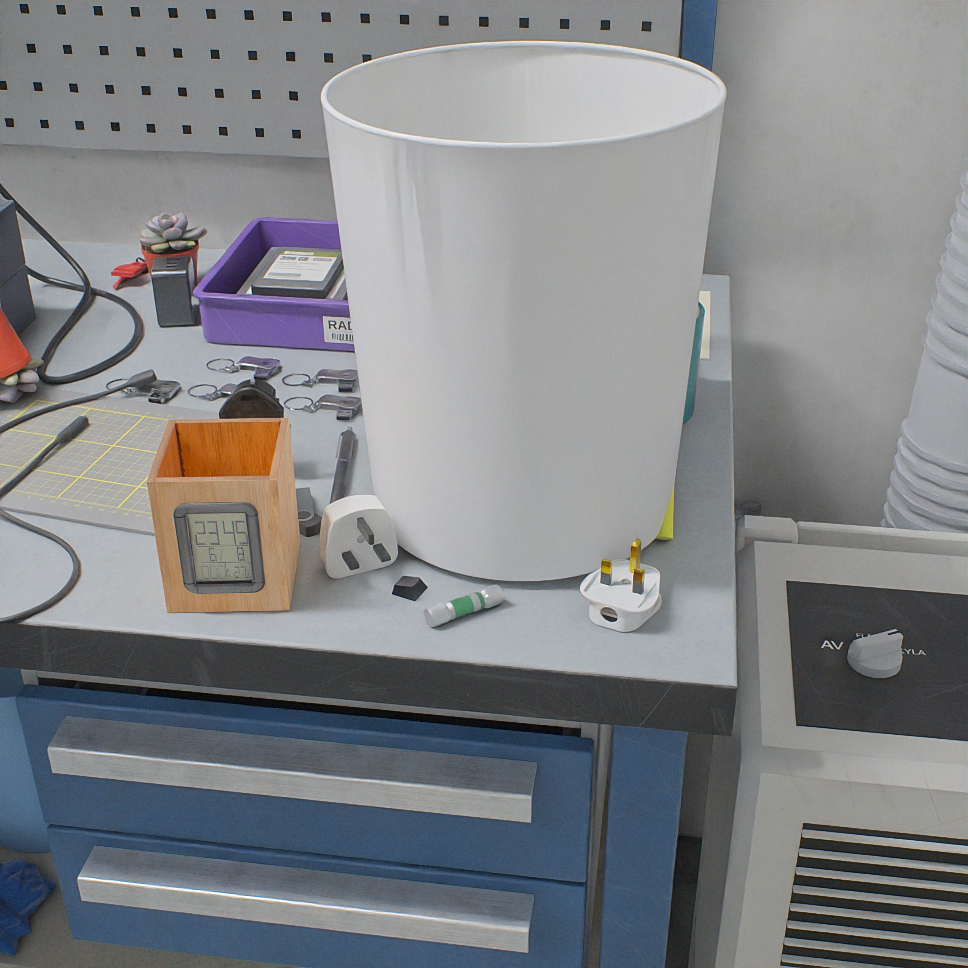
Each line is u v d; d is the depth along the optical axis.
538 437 0.843
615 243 0.782
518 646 0.857
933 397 1.323
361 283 0.848
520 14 1.271
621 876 0.987
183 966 1.479
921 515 1.374
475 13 1.277
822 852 1.036
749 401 1.482
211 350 1.225
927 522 1.373
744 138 1.335
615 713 0.848
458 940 0.991
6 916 1.493
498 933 0.980
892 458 1.492
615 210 0.771
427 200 0.771
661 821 0.953
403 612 0.889
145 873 1.022
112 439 1.080
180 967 1.478
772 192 1.359
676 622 0.878
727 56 1.297
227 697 1.149
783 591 1.178
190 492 0.842
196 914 1.071
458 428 0.848
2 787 1.568
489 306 0.795
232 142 1.378
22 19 1.344
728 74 1.306
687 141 0.780
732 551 0.947
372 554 0.923
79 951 1.497
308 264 1.292
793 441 1.499
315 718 0.956
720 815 1.219
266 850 1.026
